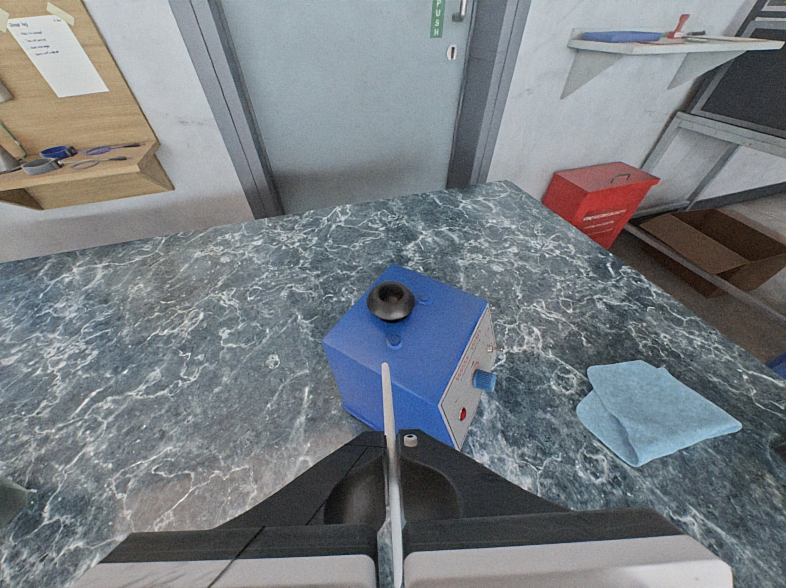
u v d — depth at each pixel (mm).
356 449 93
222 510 312
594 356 442
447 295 308
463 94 1184
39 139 748
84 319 510
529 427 369
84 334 486
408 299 274
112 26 664
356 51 988
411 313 291
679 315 496
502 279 569
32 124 724
